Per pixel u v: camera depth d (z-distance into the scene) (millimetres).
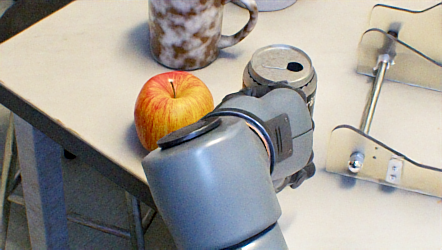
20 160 1161
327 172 959
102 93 1031
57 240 1245
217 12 1027
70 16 1125
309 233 901
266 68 882
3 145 2030
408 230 908
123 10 1137
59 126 996
